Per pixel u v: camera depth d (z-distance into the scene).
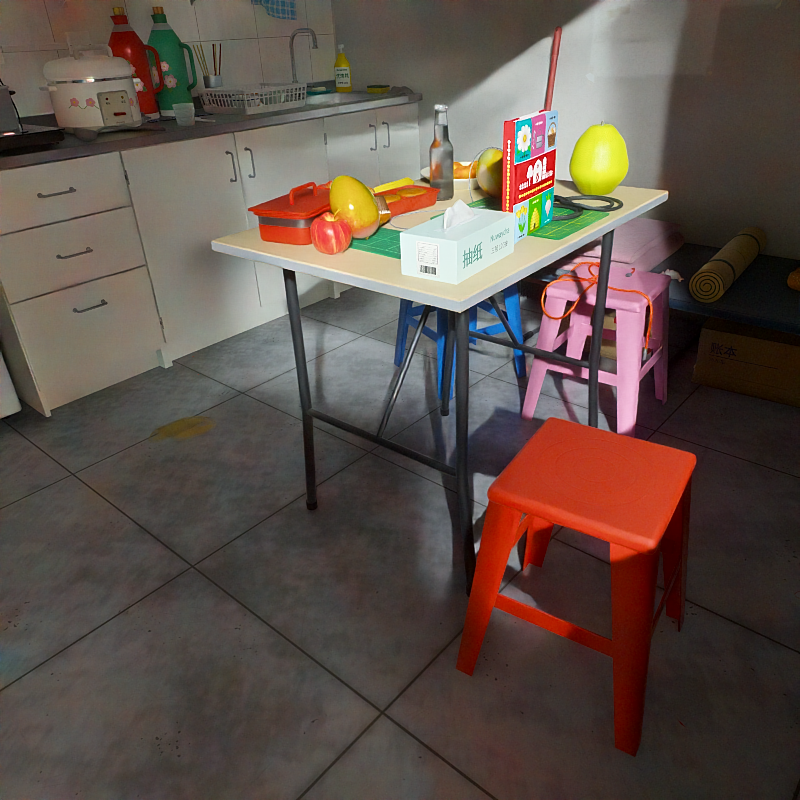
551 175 1.243
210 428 2.088
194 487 1.820
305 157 2.656
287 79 3.118
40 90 2.150
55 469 1.926
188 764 1.129
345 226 1.167
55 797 1.089
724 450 1.864
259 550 1.587
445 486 1.775
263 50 2.979
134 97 2.238
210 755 1.141
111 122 2.164
